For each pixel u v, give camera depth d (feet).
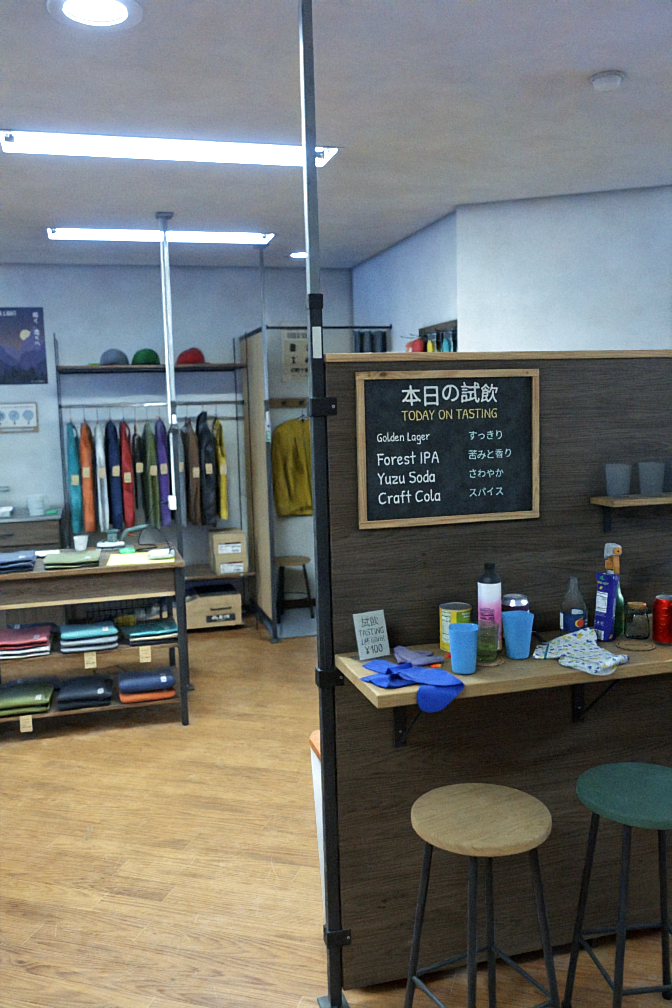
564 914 7.622
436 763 7.134
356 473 6.692
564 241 14.226
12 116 9.681
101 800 11.204
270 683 15.775
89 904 8.839
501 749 7.283
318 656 6.838
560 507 7.196
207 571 19.734
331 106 9.649
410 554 6.881
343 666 6.555
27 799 11.294
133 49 7.984
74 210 14.237
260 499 19.176
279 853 9.744
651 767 6.885
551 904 7.575
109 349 18.628
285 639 18.744
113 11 7.269
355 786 6.961
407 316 17.641
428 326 16.398
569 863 7.581
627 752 7.623
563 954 7.828
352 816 6.982
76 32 7.594
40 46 7.862
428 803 6.373
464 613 6.709
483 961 7.762
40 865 9.631
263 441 18.465
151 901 8.861
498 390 6.909
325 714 6.847
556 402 7.086
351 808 6.972
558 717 7.399
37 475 19.601
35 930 8.419
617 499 7.017
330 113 9.878
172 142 10.871
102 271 19.521
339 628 6.786
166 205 14.071
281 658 17.330
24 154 11.103
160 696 13.696
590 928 7.711
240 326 20.470
